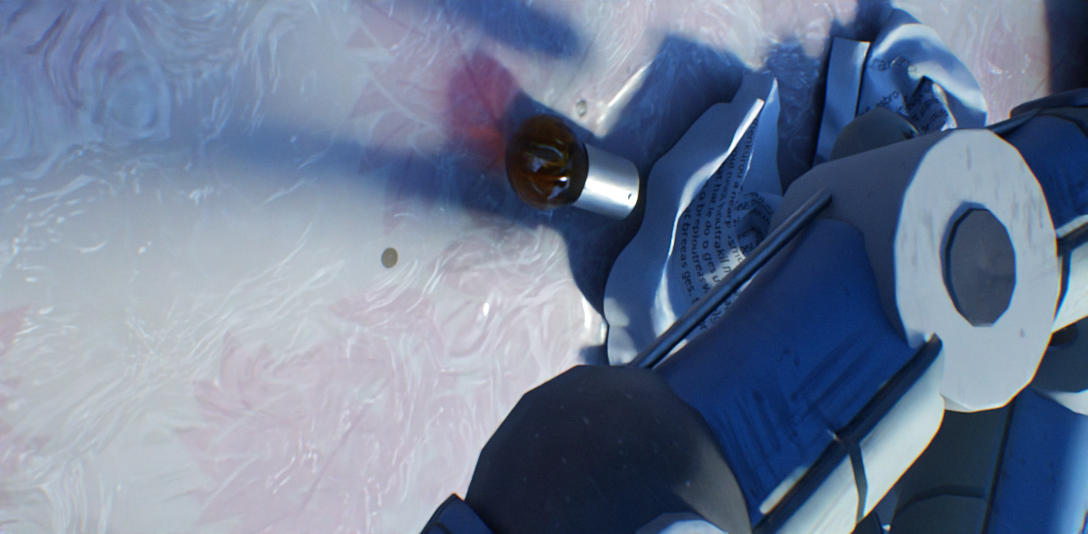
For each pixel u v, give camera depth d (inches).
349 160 9.14
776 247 4.35
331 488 10.10
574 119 10.22
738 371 3.90
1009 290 4.16
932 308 4.01
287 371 9.47
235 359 9.17
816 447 3.76
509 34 9.56
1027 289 4.23
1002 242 4.16
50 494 8.69
